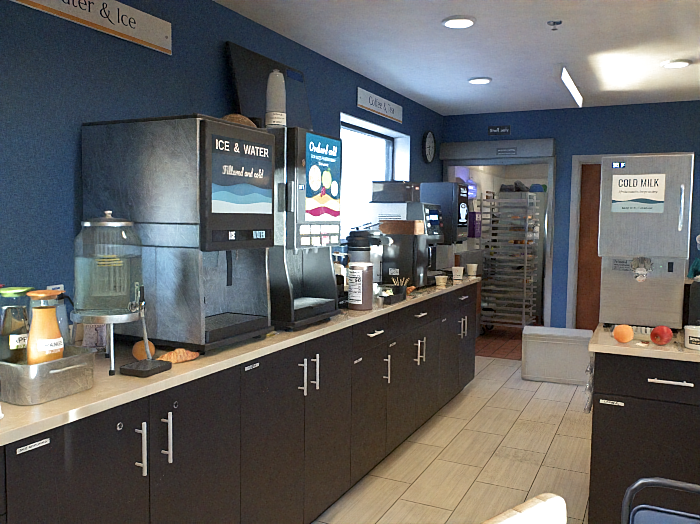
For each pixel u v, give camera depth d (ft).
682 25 10.738
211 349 7.282
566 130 18.880
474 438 13.240
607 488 7.999
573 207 18.870
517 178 29.036
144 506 5.858
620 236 8.243
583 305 19.429
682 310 8.654
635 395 7.791
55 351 5.302
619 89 16.054
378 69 14.234
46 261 7.314
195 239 6.789
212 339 6.962
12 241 6.915
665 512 4.402
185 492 6.377
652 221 8.065
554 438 13.305
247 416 7.314
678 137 17.580
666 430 7.659
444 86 15.976
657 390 7.678
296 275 9.574
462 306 15.500
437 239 14.681
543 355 17.880
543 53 12.671
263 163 7.646
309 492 8.760
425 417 13.253
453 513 9.864
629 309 8.947
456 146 19.835
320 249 9.570
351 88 14.347
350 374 9.808
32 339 5.250
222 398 6.868
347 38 11.793
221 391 6.846
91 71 7.777
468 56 12.985
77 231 7.690
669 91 16.218
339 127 13.890
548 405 15.660
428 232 14.101
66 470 5.047
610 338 8.292
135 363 6.251
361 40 11.914
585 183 19.203
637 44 11.932
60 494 5.005
